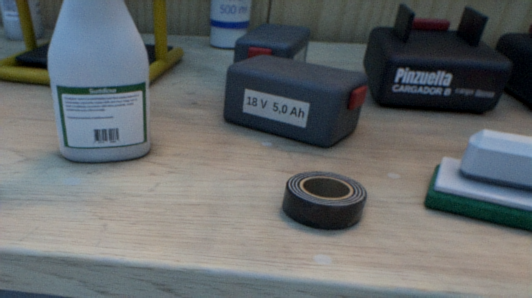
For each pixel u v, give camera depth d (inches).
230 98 18.95
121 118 15.46
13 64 25.27
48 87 23.31
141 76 15.01
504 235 13.02
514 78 22.69
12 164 16.18
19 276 12.69
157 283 12.10
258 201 14.35
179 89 23.37
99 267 12.07
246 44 22.21
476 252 12.33
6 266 12.54
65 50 14.13
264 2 32.48
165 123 19.56
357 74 17.48
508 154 12.97
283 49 21.68
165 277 11.94
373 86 22.17
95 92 14.78
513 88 22.75
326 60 28.51
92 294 12.69
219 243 12.49
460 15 31.23
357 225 13.32
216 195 14.62
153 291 12.29
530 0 30.18
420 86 20.44
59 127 15.74
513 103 22.38
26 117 19.88
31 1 30.46
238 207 14.04
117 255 11.98
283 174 15.87
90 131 15.52
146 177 15.54
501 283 11.30
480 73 19.69
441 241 12.73
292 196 13.17
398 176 15.88
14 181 15.17
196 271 11.68
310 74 17.38
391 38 22.51
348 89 16.59
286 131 18.12
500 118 20.67
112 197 14.42
